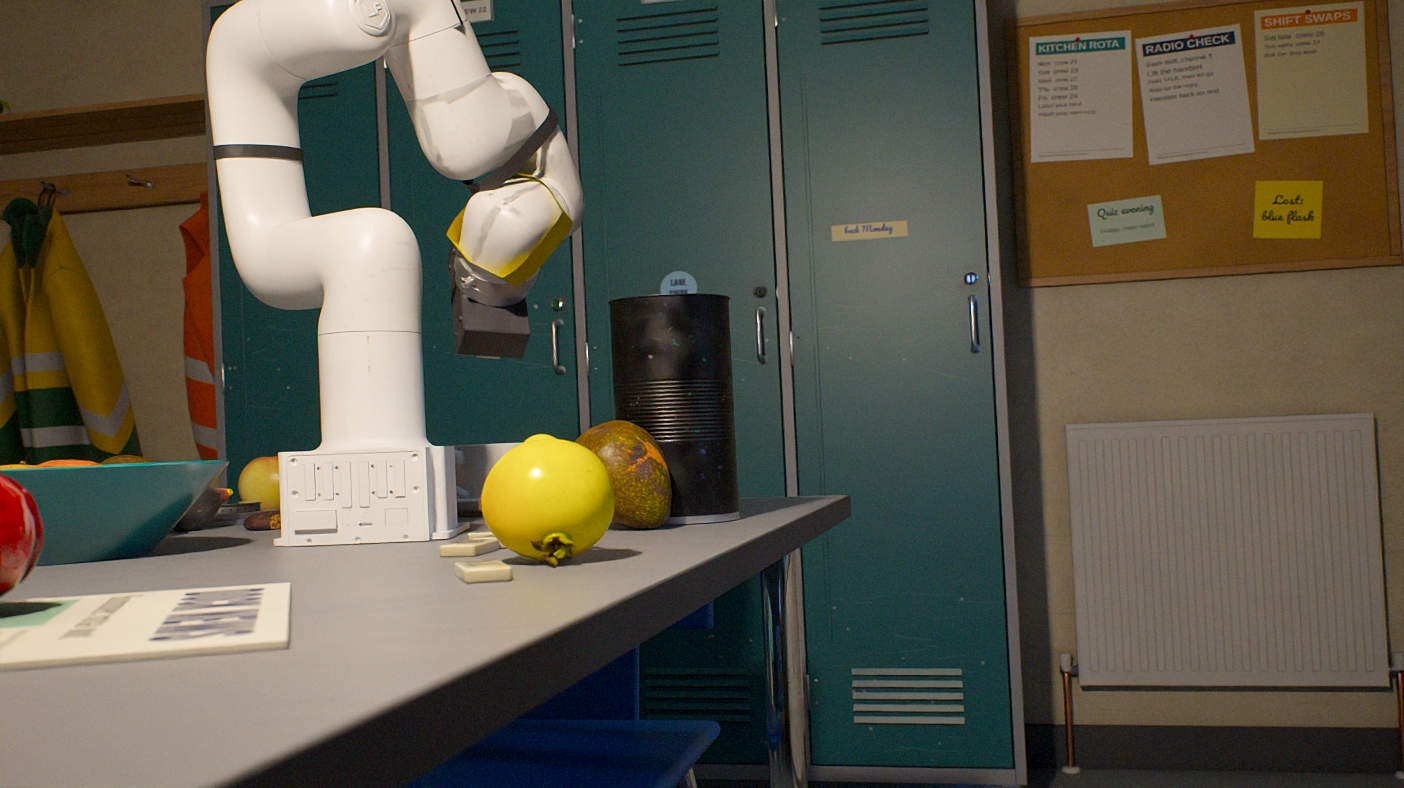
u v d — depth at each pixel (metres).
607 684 1.545
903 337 2.420
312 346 2.686
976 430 2.388
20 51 3.439
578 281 2.562
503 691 0.431
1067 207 2.832
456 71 1.092
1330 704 2.708
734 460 1.076
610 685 1.544
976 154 2.398
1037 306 2.854
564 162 1.187
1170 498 2.735
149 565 0.844
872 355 2.432
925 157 2.418
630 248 2.540
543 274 2.578
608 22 2.558
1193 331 2.781
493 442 2.595
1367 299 2.707
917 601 2.406
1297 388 2.734
